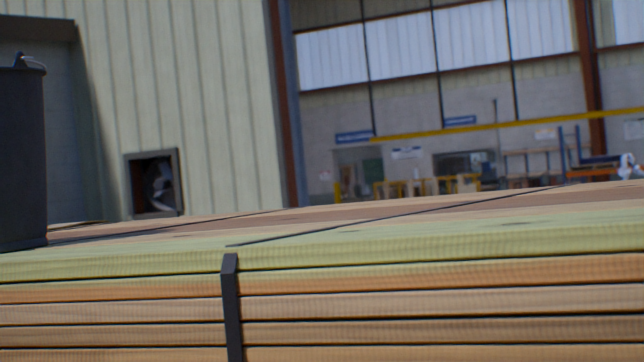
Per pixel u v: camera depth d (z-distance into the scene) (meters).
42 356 1.474
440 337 1.181
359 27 32.263
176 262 1.358
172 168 13.608
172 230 1.954
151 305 1.376
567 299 1.110
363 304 1.226
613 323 1.087
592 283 1.117
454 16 30.769
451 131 29.390
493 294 1.149
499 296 1.146
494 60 30.260
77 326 1.440
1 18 12.657
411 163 31.495
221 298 1.324
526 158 29.776
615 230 1.087
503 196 1.935
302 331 1.267
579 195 1.737
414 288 1.197
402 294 1.201
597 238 1.097
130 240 1.729
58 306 1.454
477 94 30.384
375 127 32.001
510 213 1.414
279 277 1.280
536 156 29.647
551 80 29.325
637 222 1.077
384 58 31.916
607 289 1.090
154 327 1.374
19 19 12.874
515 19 29.904
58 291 1.452
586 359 1.104
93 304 1.423
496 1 30.135
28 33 12.969
